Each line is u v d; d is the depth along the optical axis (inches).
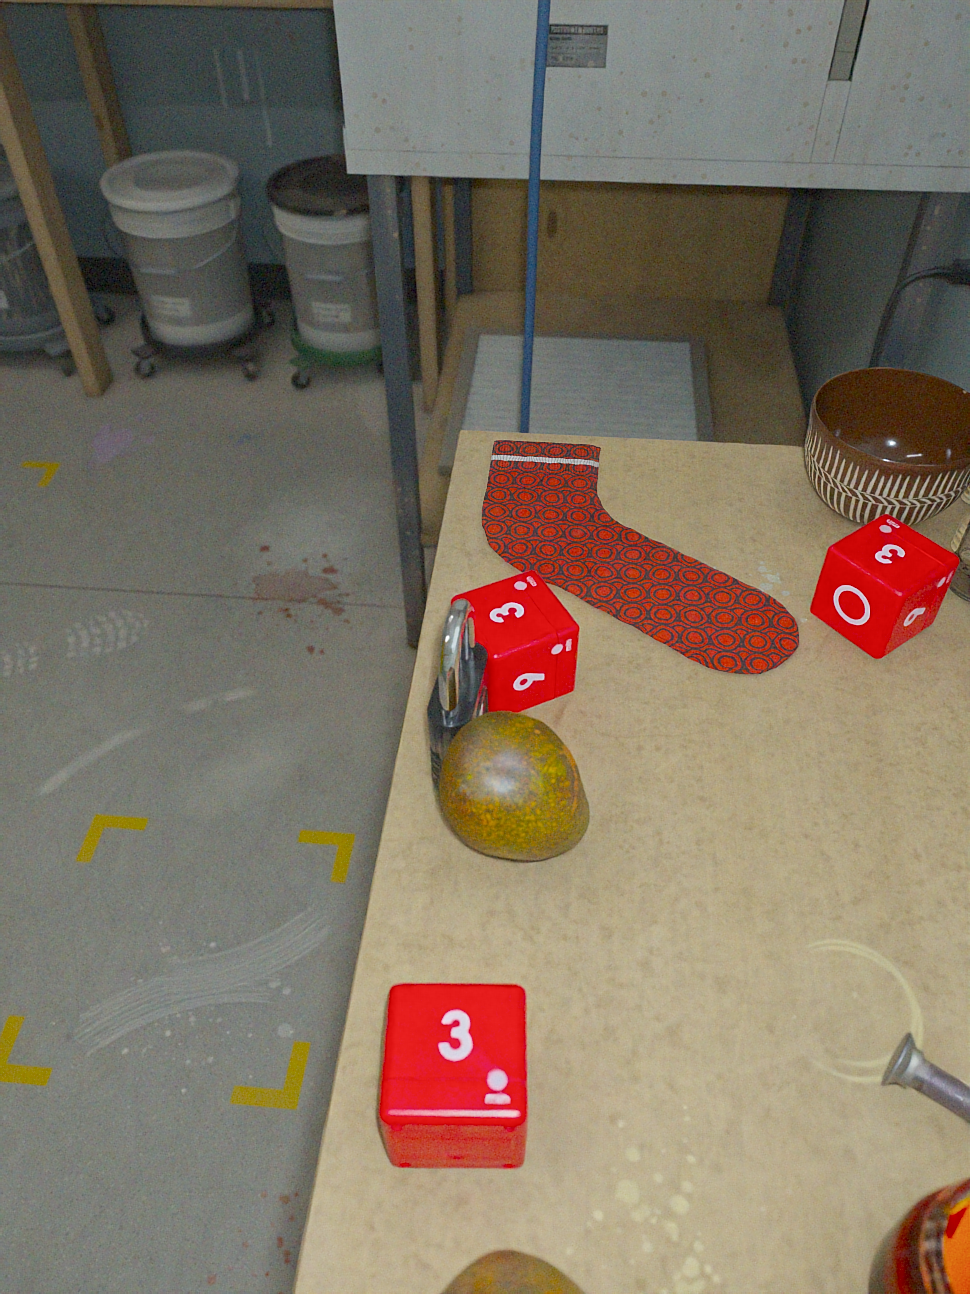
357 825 65.00
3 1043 55.41
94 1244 48.67
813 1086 18.74
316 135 100.24
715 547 29.21
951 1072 18.90
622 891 21.56
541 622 23.78
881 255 65.33
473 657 22.59
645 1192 17.53
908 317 53.93
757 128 47.56
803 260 88.19
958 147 47.34
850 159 48.15
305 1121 52.50
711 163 48.86
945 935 20.80
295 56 95.31
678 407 77.58
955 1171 17.72
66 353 105.30
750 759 23.95
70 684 73.52
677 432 75.51
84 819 65.46
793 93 46.37
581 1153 17.97
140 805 66.18
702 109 47.20
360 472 90.83
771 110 46.96
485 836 19.95
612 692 25.42
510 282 93.16
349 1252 16.93
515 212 88.54
